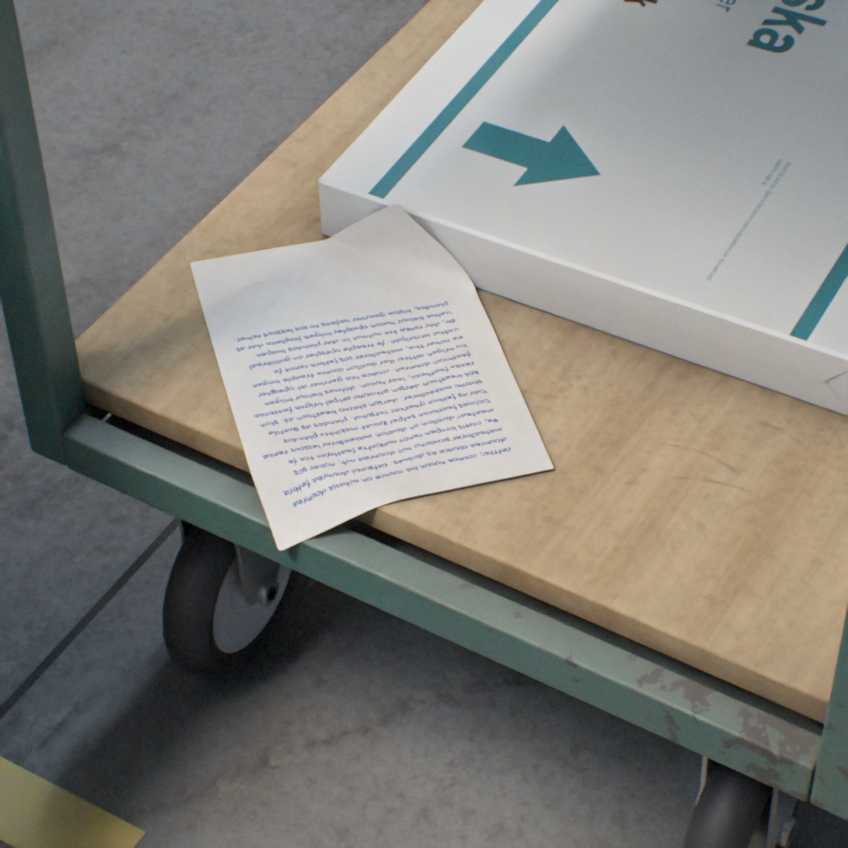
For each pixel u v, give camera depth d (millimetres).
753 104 1228
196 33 1769
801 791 983
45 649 1305
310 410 1111
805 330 1091
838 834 1202
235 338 1152
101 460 1124
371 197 1174
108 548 1363
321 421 1106
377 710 1268
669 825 1207
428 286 1180
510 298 1169
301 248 1205
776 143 1202
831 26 1281
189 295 1178
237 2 1801
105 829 1211
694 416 1105
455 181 1182
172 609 1209
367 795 1225
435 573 1055
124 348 1148
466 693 1276
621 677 1007
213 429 1103
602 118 1221
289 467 1083
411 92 1241
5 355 1494
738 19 1288
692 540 1044
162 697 1277
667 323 1123
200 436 1106
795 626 1004
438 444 1090
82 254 1571
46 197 1041
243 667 1293
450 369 1130
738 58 1260
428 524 1054
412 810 1217
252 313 1166
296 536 1074
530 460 1081
